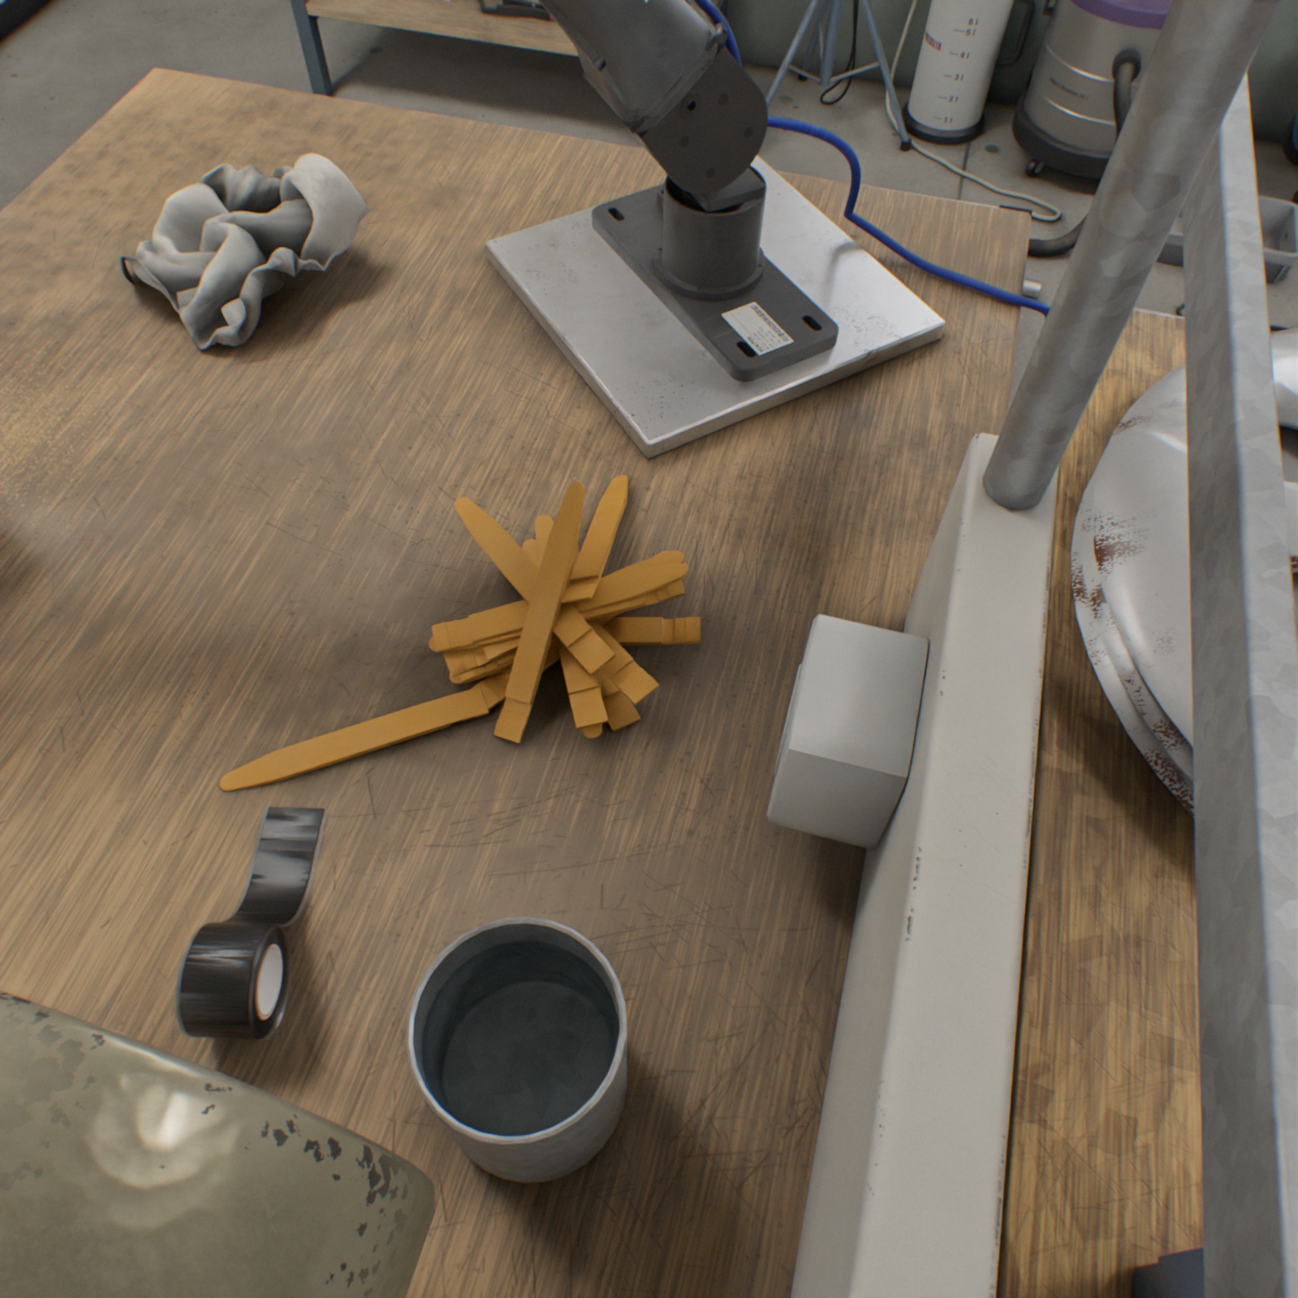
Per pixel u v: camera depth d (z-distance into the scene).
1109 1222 0.385
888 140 2.435
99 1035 0.208
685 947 0.442
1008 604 0.383
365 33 2.693
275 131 0.791
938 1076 0.290
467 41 2.675
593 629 0.506
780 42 2.568
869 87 2.568
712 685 0.516
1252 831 0.282
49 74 2.562
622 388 0.615
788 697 0.512
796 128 0.599
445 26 2.268
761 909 0.451
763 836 0.471
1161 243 0.314
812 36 2.437
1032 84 2.266
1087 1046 0.421
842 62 2.566
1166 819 0.477
